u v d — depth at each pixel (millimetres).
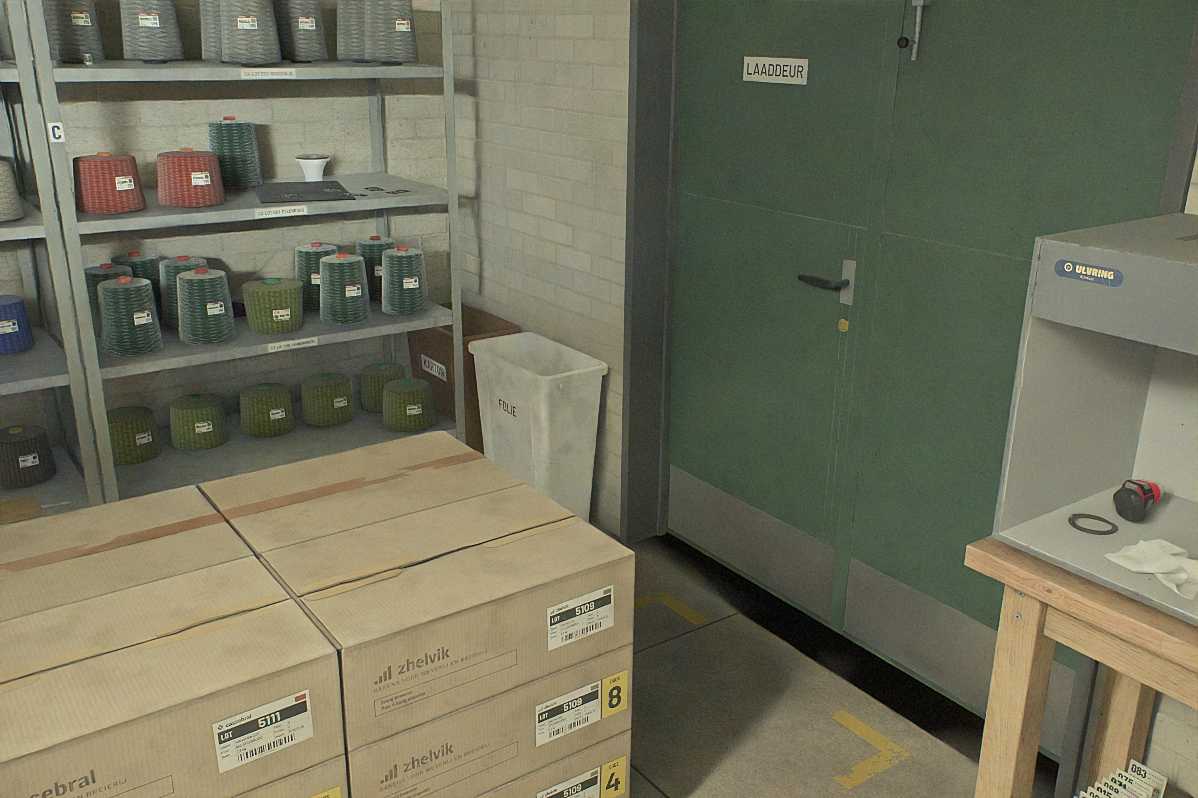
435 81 4125
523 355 3958
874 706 2865
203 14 3322
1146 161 2203
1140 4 2160
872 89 2726
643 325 3503
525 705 2013
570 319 3781
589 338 3705
